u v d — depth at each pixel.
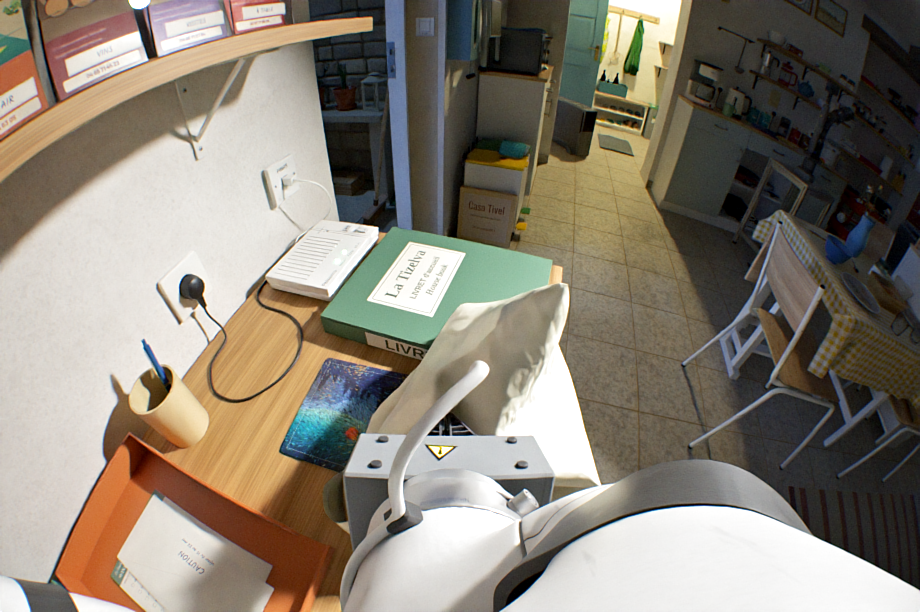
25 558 0.183
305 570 0.321
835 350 0.689
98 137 0.256
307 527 0.358
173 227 0.421
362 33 1.784
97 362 0.334
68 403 0.290
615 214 2.365
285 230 0.689
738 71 1.687
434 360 0.333
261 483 0.388
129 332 0.383
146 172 0.346
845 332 0.646
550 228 2.176
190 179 0.424
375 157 2.126
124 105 0.272
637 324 1.625
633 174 2.960
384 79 1.847
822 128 1.221
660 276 1.894
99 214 0.296
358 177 2.445
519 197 1.864
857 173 1.764
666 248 2.106
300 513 0.368
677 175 2.229
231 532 0.338
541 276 0.600
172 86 0.328
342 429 0.443
